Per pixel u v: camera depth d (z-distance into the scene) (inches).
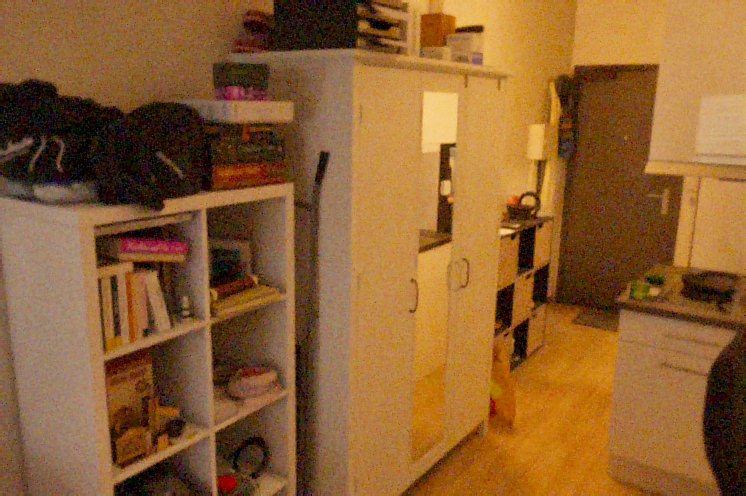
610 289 219.53
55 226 62.72
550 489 117.99
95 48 76.22
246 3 94.51
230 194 75.64
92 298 62.66
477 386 129.48
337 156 85.52
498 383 139.13
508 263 156.25
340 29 81.55
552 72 201.74
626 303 112.02
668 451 113.03
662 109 112.90
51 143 62.05
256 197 79.26
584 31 210.26
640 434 115.32
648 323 111.26
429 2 136.17
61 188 63.51
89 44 75.54
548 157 195.74
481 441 134.40
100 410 65.16
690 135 111.11
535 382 163.64
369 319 92.81
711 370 64.13
